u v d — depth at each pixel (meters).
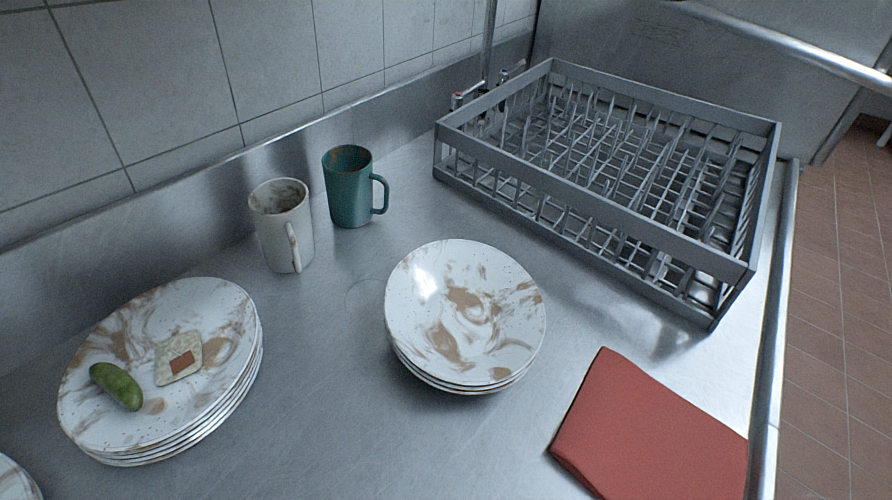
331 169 0.623
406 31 0.727
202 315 0.449
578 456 0.368
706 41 0.844
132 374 0.393
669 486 0.359
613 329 0.496
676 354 0.471
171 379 0.387
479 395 0.425
